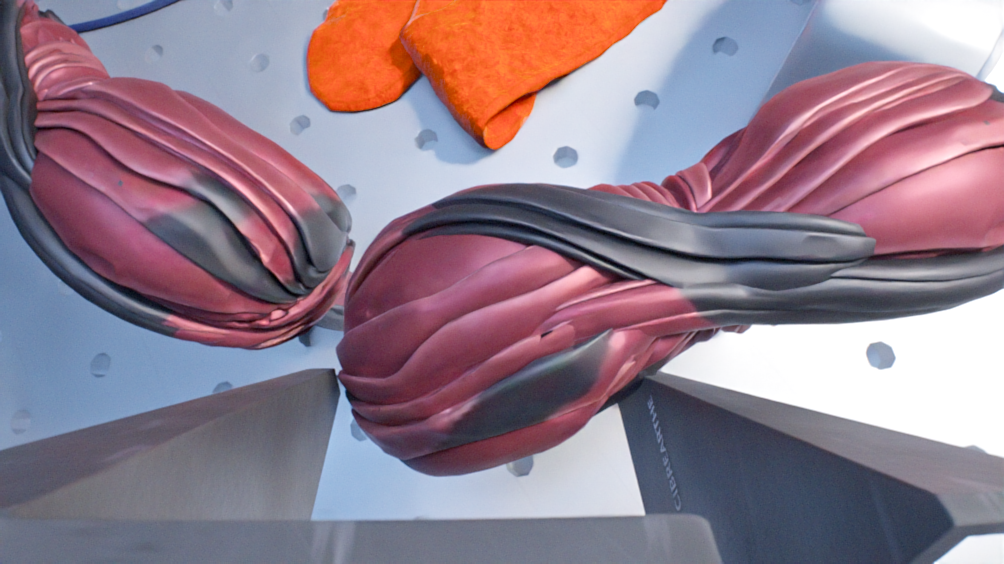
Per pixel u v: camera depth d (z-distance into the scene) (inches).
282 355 10.03
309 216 5.67
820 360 8.84
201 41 12.30
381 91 10.98
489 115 9.59
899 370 8.64
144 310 5.32
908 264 4.04
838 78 4.44
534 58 10.42
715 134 10.11
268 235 5.38
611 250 4.03
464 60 9.95
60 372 10.53
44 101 5.79
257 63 12.16
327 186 6.12
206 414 2.96
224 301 5.30
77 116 5.05
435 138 11.20
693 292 4.07
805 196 4.20
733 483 3.03
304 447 4.30
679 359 9.13
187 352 10.29
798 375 8.82
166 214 4.85
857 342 8.84
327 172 10.94
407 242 4.69
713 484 3.28
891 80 4.39
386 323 4.41
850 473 2.07
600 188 4.78
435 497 9.03
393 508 9.07
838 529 2.13
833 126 4.12
